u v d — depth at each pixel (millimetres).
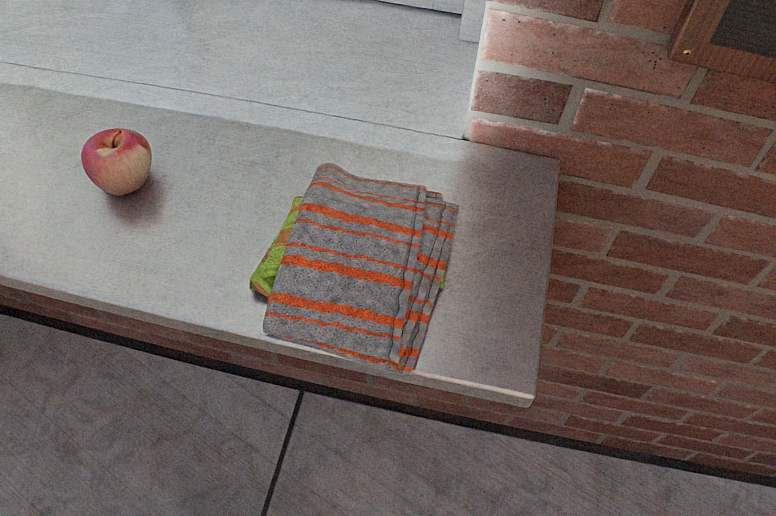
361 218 640
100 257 655
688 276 899
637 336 1059
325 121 775
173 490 1410
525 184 733
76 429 1474
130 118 768
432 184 727
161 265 652
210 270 652
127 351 1595
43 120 763
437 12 908
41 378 1540
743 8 523
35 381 1535
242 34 865
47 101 782
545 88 683
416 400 1518
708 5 530
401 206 670
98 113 772
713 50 565
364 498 1422
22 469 1412
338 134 764
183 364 1584
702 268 874
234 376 1573
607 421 1388
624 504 1432
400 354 595
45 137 747
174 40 854
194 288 639
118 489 1403
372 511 1407
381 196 681
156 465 1439
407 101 801
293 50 848
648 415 1318
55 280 637
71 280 638
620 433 1421
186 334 1501
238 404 1534
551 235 695
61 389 1528
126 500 1390
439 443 1501
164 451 1459
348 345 585
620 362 1149
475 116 742
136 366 1574
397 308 605
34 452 1436
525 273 666
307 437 1495
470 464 1475
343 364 619
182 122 767
